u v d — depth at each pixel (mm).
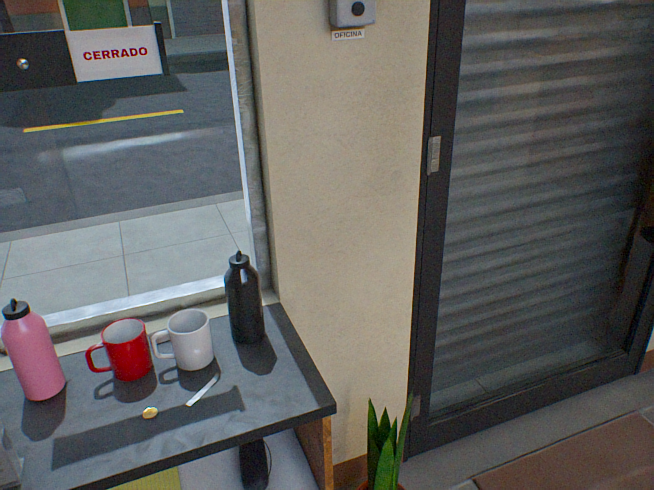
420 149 1225
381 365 1500
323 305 1323
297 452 1282
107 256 2960
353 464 1652
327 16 1011
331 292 1314
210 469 1247
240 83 1069
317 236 1225
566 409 1930
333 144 1136
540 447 1789
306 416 970
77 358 1107
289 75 1034
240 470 1219
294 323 1314
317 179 1159
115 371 1035
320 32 1019
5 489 843
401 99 1149
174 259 2914
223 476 1230
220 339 1150
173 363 1087
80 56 953
